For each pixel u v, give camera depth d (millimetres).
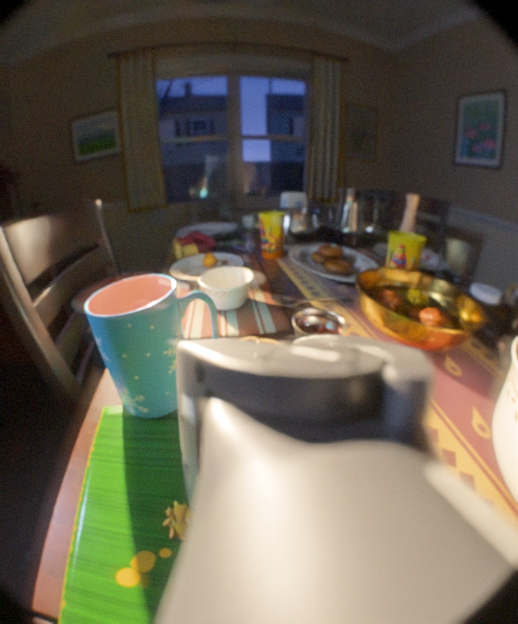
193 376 77
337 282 525
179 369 93
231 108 1917
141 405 216
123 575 102
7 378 1206
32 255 299
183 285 534
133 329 181
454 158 1477
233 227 970
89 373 421
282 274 578
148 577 105
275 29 1526
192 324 388
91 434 205
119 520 137
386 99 1949
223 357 63
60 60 1266
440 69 1274
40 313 297
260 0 1270
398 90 1856
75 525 125
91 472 168
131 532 131
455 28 918
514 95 758
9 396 1074
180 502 156
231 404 59
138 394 209
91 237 530
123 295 250
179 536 126
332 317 336
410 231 461
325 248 578
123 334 180
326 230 952
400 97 1867
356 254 632
